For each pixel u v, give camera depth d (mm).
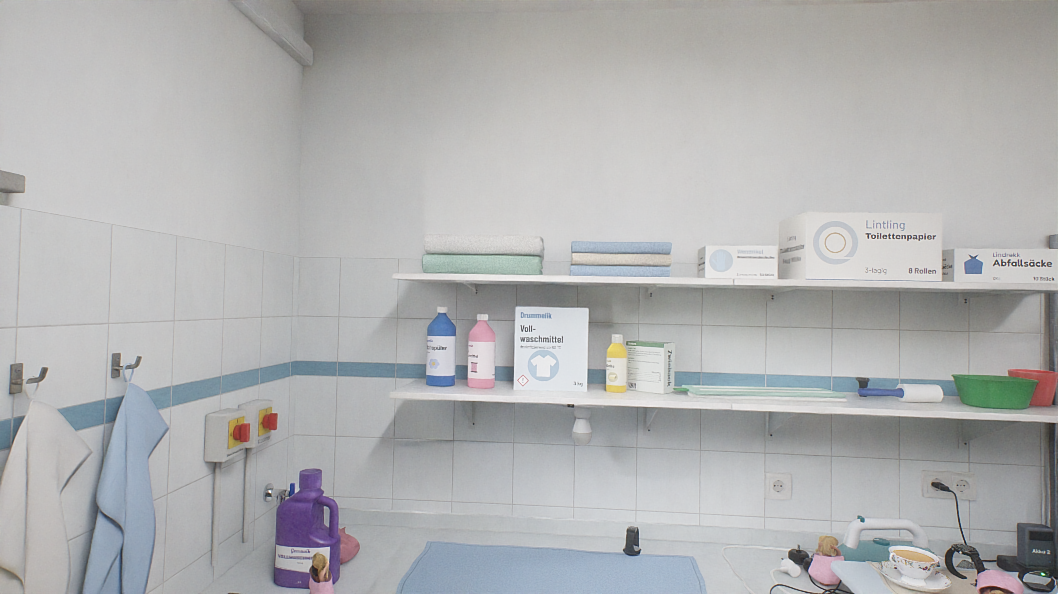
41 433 1049
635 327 1988
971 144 1928
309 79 2101
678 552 1860
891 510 1914
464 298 2034
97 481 1220
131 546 1256
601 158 2017
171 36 1426
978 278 1731
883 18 1957
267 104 1867
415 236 2060
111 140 1248
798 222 1756
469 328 2030
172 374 1436
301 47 2001
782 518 1939
